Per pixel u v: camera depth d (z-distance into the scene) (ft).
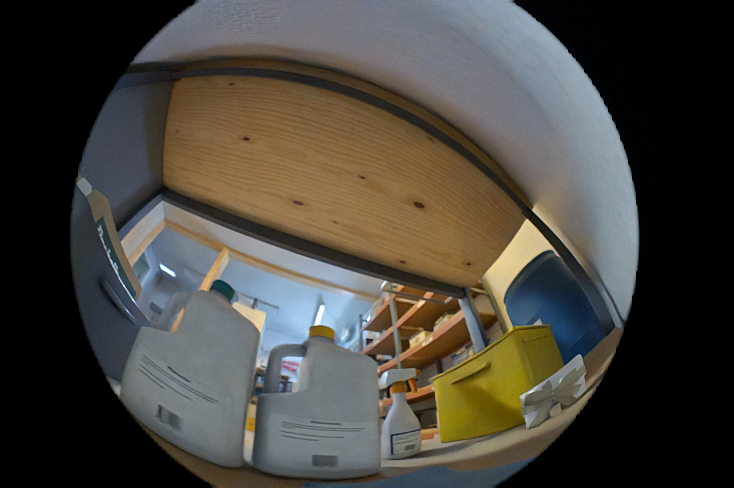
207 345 0.481
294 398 0.550
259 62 1.108
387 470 0.360
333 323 12.925
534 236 3.308
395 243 2.377
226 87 1.207
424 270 2.652
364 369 0.779
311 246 2.295
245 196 1.992
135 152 0.899
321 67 1.267
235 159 1.724
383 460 0.531
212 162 1.704
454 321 3.475
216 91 1.204
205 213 1.892
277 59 1.132
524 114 0.365
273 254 9.305
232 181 1.871
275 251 9.192
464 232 2.280
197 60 0.851
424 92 0.956
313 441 0.408
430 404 4.203
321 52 0.784
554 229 1.838
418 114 1.508
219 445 0.201
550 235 1.477
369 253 2.465
